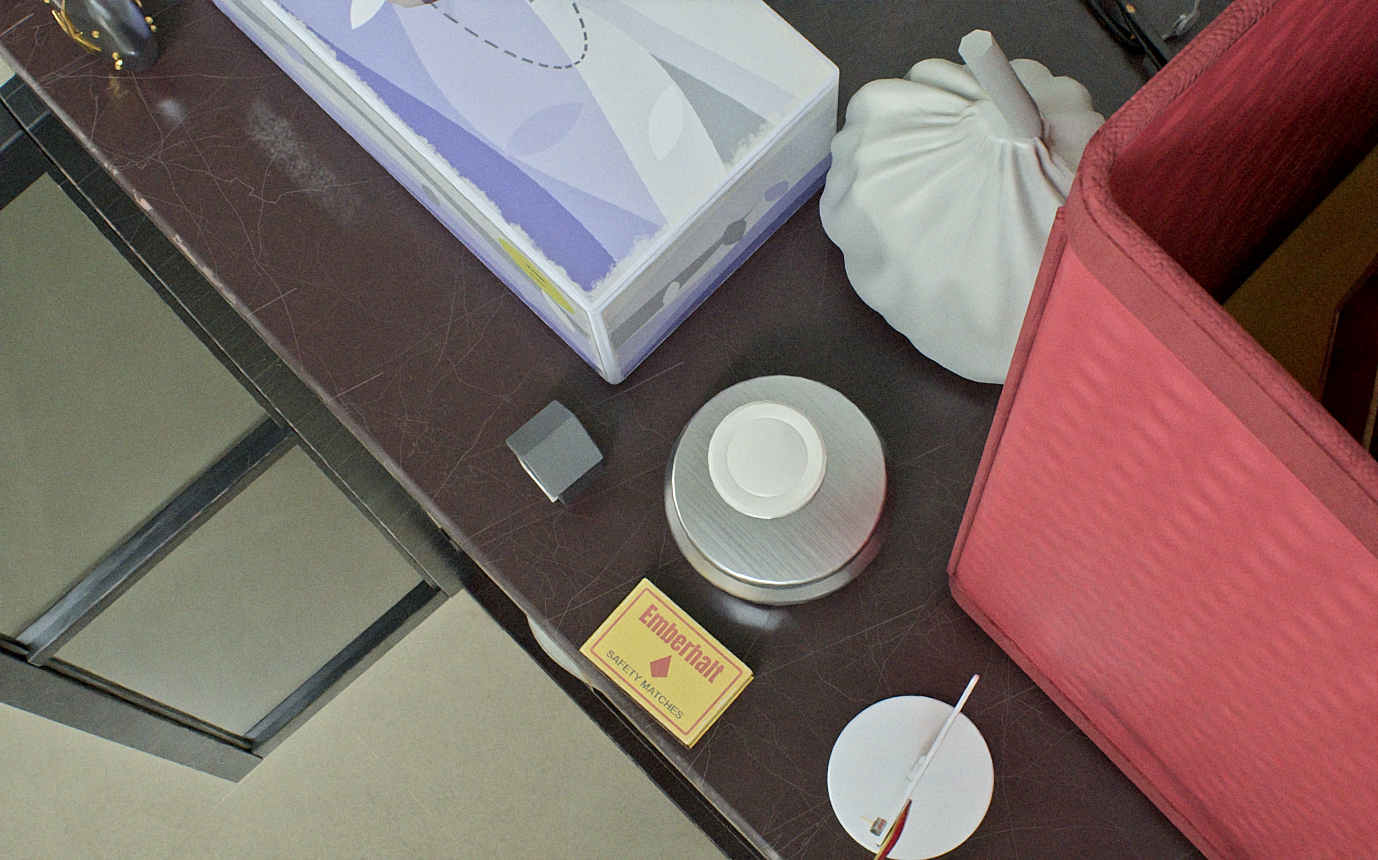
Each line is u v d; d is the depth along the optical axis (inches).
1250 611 19.98
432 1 29.79
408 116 29.90
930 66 29.60
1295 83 20.15
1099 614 25.23
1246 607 19.99
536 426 31.39
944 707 31.61
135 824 88.90
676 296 31.79
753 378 31.11
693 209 29.47
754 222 32.10
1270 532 17.77
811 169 32.37
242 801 89.01
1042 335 19.08
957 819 31.23
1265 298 27.52
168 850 88.62
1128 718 28.40
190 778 89.28
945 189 28.84
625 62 29.97
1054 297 18.02
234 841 88.64
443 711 89.62
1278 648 20.12
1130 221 15.57
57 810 89.12
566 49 30.04
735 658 31.44
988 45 26.42
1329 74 21.51
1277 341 27.39
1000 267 28.81
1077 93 29.49
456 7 30.25
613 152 29.68
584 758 89.01
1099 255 16.03
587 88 29.90
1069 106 29.22
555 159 29.68
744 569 30.47
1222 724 24.28
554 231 29.45
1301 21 17.69
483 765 89.07
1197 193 20.71
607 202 29.52
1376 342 21.85
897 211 29.37
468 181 29.65
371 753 89.31
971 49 26.52
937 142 28.79
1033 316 18.85
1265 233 28.57
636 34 30.06
